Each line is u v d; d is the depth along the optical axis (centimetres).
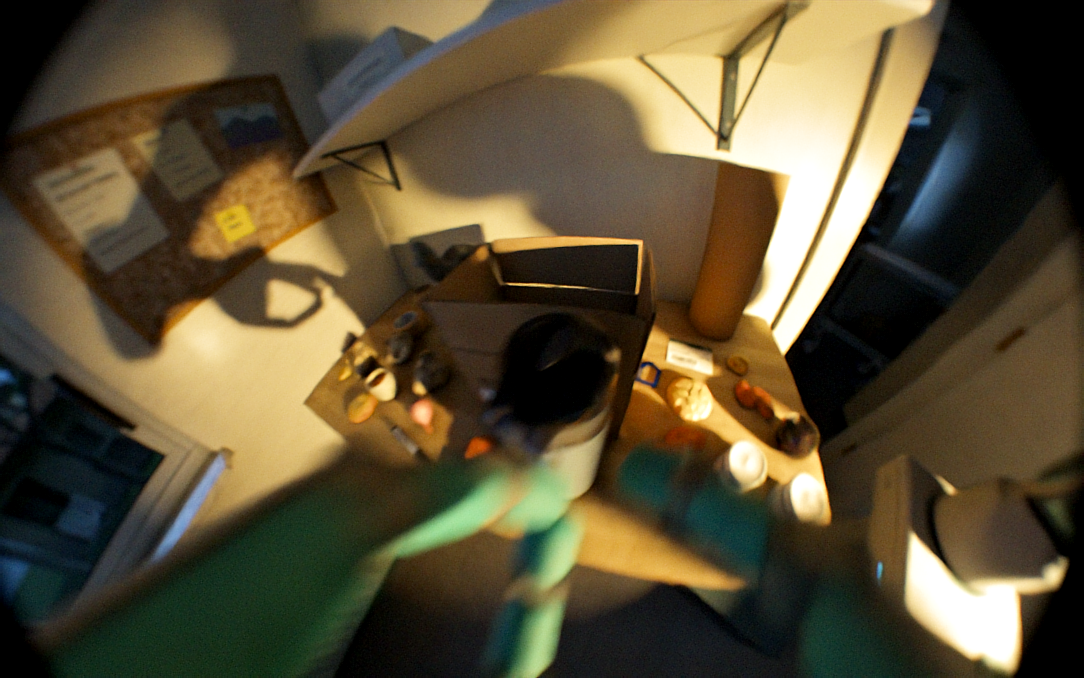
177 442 23.5
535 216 53.7
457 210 58.7
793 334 42.0
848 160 13.8
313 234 49.2
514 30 13.4
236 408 36.5
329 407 51.3
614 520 26.8
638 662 47.8
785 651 29.7
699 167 30.7
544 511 7.1
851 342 86.1
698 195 34.9
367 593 64.3
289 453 51.1
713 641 44.5
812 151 17.1
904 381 39.5
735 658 36.5
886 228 61.7
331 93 21.2
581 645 57.7
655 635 53.8
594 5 9.4
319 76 28.6
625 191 41.3
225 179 22.7
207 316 28.1
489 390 37.2
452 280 30.8
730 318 38.1
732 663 35.7
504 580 82.4
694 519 5.1
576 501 29.7
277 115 25.7
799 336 131.4
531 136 38.3
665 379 39.9
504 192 51.0
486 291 37.8
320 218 48.6
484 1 16.6
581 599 71.7
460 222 61.6
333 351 64.6
